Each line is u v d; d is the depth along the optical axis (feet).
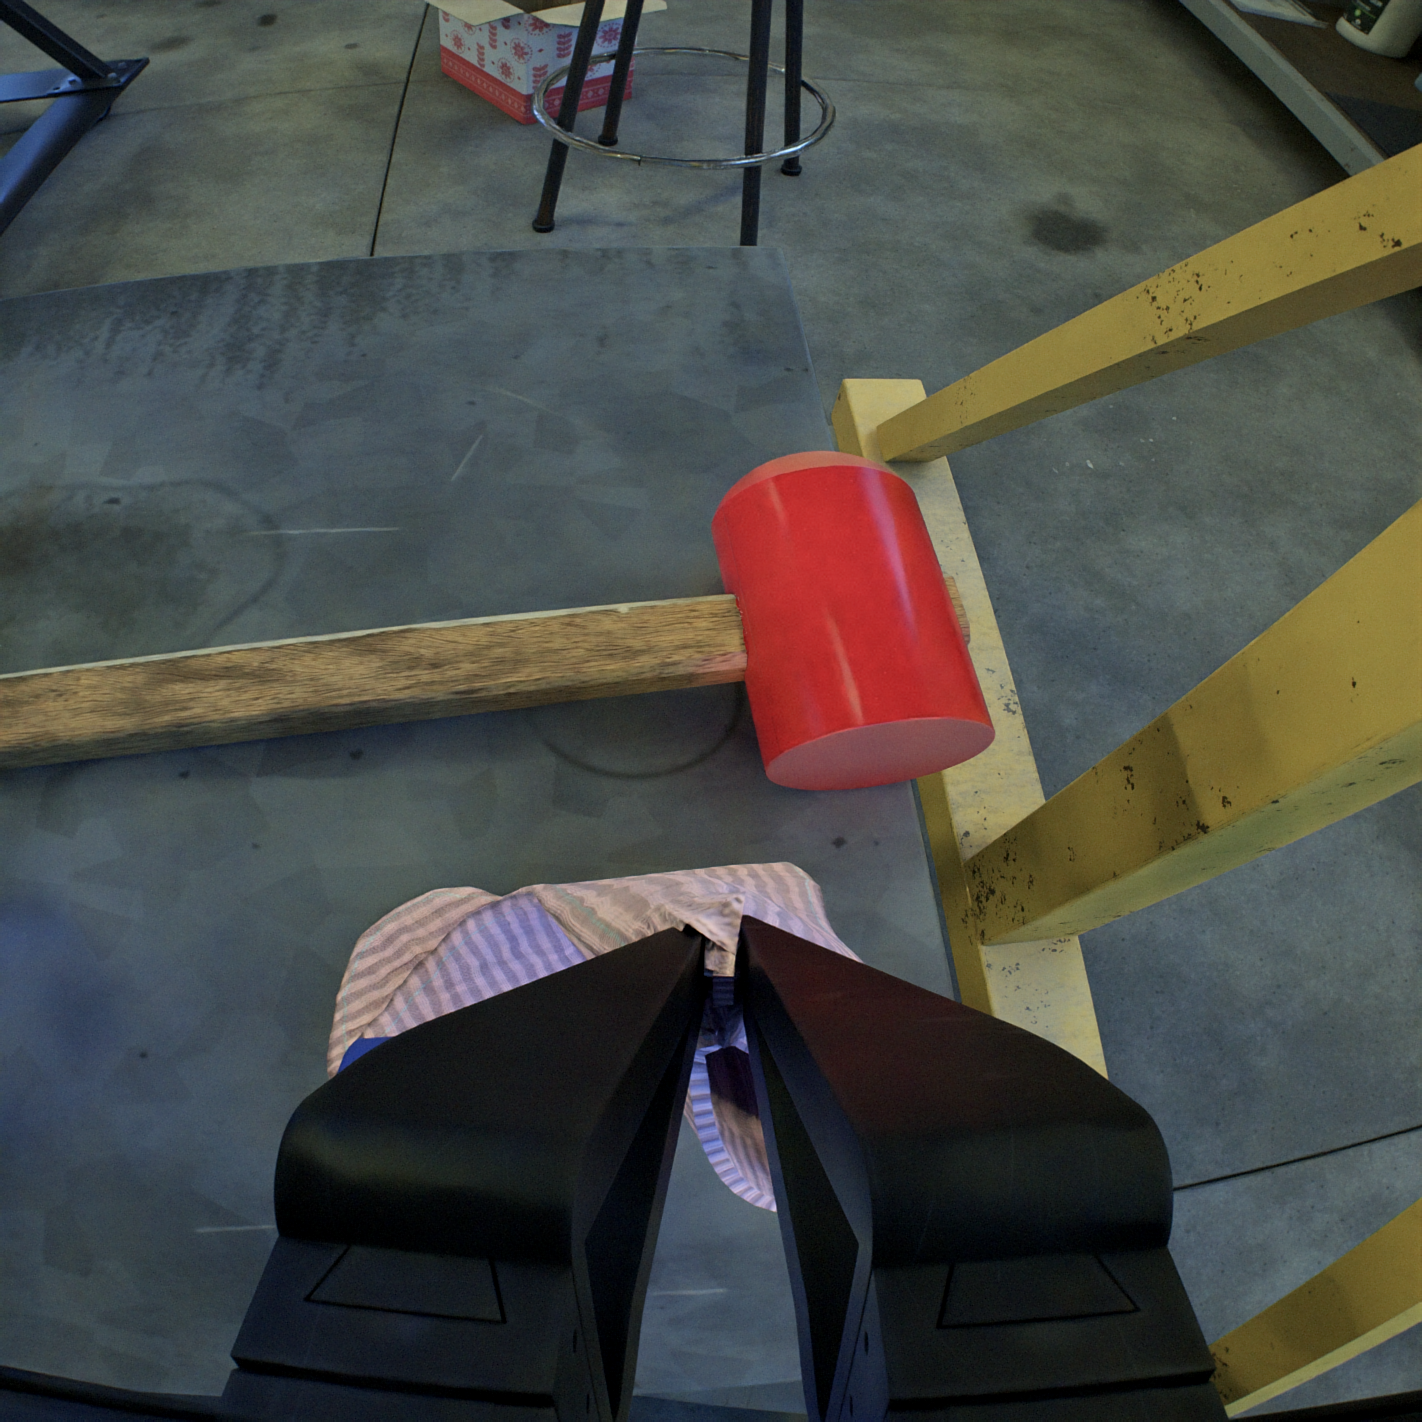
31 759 1.018
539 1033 0.289
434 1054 0.265
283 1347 0.174
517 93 5.041
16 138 5.038
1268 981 3.387
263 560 1.195
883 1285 0.201
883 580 1.011
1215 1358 1.604
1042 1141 0.217
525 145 5.126
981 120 5.666
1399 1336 2.778
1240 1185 3.038
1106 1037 3.257
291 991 0.974
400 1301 0.191
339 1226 0.206
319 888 1.026
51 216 4.669
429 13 5.894
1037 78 6.051
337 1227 0.206
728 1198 0.924
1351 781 1.432
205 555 1.191
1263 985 3.379
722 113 5.424
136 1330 0.786
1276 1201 3.015
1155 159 5.691
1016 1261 0.206
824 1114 0.260
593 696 1.075
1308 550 4.296
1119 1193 0.208
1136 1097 3.167
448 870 1.050
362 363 1.350
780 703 0.996
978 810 2.891
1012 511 4.211
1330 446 4.624
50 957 0.956
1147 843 1.857
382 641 1.050
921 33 6.216
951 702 0.966
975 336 4.682
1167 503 4.324
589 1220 0.224
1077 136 5.708
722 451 1.329
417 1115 0.224
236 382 1.319
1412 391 4.922
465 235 4.722
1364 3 5.653
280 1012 0.963
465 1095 0.239
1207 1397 0.165
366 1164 0.210
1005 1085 0.248
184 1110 0.904
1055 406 2.425
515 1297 0.196
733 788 1.121
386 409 1.316
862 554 1.022
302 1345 0.175
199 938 0.987
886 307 4.715
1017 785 2.937
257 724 1.020
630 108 5.380
